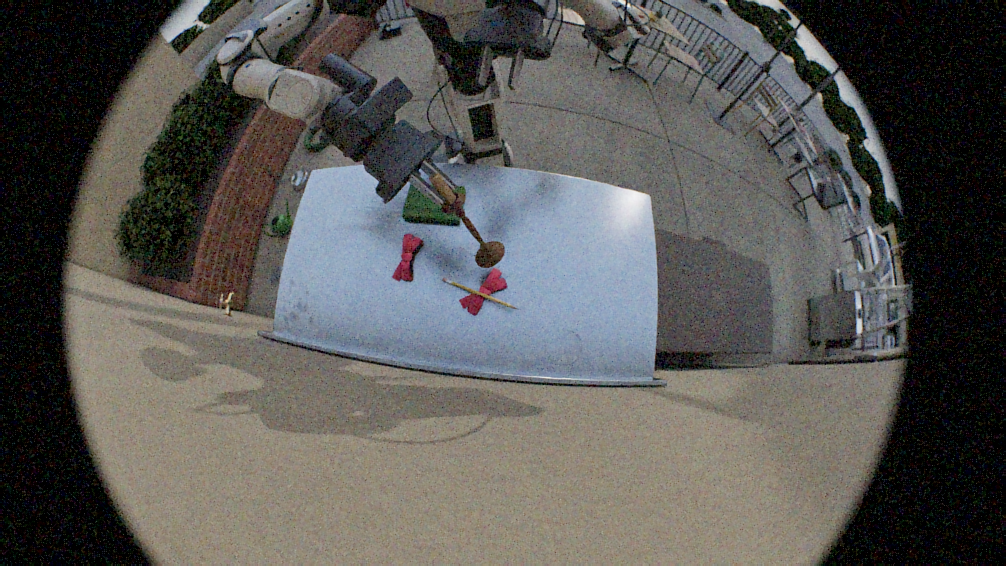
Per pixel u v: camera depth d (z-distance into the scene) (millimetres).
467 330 565
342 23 1385
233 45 127
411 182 343
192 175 954
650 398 371
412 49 1783
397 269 576
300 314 570
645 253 589
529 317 569
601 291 576
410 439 172
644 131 1632
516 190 609
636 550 60
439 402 291
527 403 331
